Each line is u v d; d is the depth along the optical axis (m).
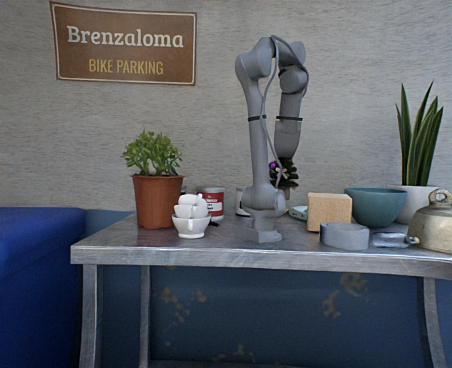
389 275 1.201
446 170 1.168
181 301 1.238
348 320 1.219
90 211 1.226
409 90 1.153
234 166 1.194
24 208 1.007
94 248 0.656
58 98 1.201
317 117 1.171
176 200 0.842
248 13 1.154
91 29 1.175
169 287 1.236
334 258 0.639
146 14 1.164
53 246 0.886
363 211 0.892
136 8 1.167
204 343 1.246
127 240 0.705
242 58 0.662
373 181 1.180
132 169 1.209
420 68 1.147
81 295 1.251
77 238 1.073
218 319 1.238
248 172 1.194
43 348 0.932
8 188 1.231
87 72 1.186
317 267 0.642
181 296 1.237
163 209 0.812
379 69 1.152
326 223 0.741
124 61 1.178
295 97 0.848
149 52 1.173
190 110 1.186
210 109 1.183
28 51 1.193
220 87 1.176
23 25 1.187
